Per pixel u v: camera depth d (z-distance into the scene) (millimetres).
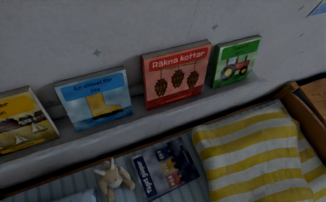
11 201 857
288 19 550
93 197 851
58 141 495
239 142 997
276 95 1282
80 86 424
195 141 1009
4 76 348
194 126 1158
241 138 1020
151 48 437
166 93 535
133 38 389
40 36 307
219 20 440
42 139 474
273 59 777
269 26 545
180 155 1017
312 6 538
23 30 288
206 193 964
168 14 369
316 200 972
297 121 1135
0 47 297
